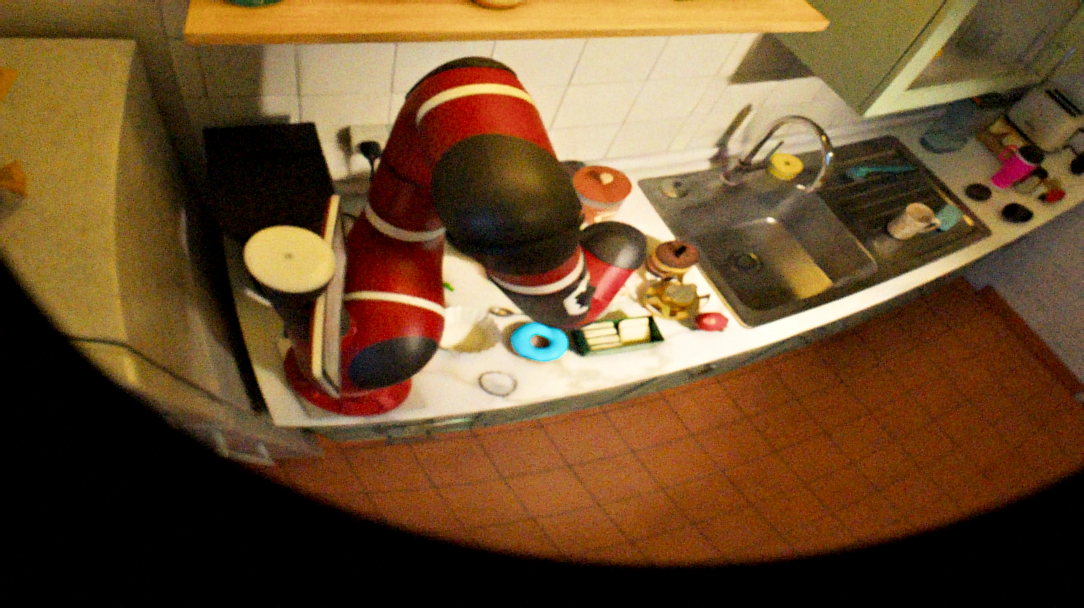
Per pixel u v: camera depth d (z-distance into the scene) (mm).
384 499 928
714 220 1493
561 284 514
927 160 1783
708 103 1396
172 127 859
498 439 1287
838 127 1754
